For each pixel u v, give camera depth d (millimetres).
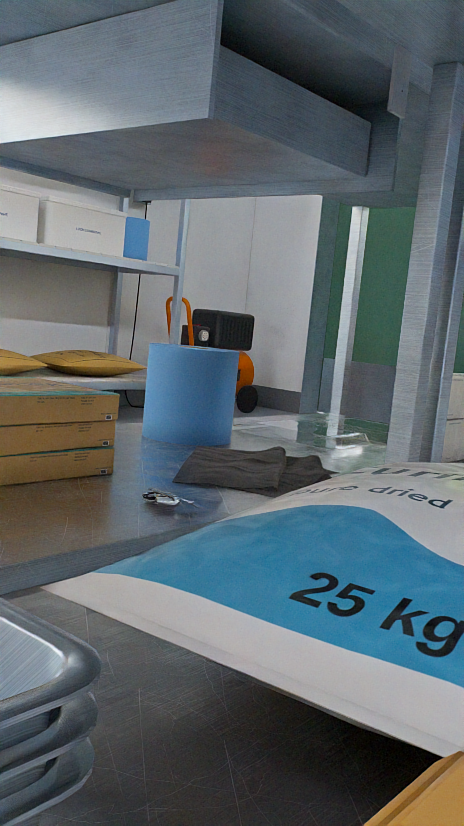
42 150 1319
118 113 1016
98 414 1170
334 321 4334
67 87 1081
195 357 1530
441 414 1188
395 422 1135
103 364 3286
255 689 542
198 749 460
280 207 4348
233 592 466
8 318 3323
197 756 453
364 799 427
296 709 519
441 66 1072
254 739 477
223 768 443
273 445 1649
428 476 659
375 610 434
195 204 4087
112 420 1197
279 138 1100
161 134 1116
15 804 293
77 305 3594
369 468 711
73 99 1073
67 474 1139
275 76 1073
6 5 1017
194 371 1534
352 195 2165
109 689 522
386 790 437
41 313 3449
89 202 3558
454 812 163
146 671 553
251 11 957
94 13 1014
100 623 630
